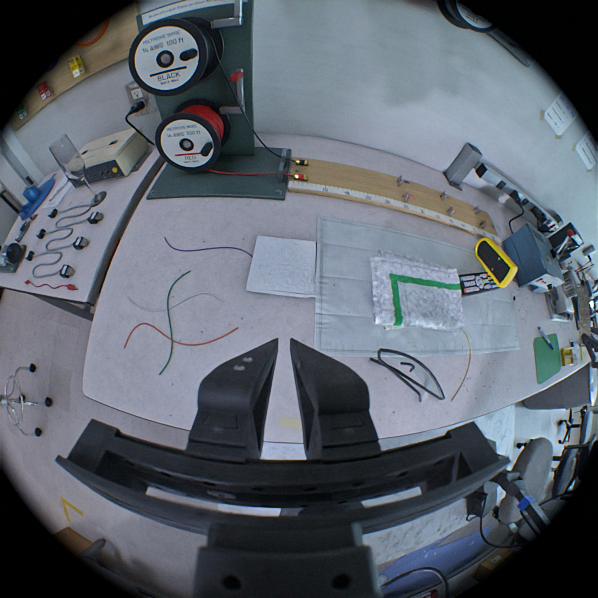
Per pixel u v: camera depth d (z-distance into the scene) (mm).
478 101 276
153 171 445
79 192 390
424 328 320
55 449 628
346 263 369
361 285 357
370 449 53
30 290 274
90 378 249
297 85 370
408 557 620
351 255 376
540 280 347
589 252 499
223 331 309
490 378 319
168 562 499
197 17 114
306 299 339
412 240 409
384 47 235
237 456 50
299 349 114
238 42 183
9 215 943
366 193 427
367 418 64
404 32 180
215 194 391
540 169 351
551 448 352
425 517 312
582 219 387
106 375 258
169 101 278
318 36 235
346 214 412
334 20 190
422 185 476
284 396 286
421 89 316
